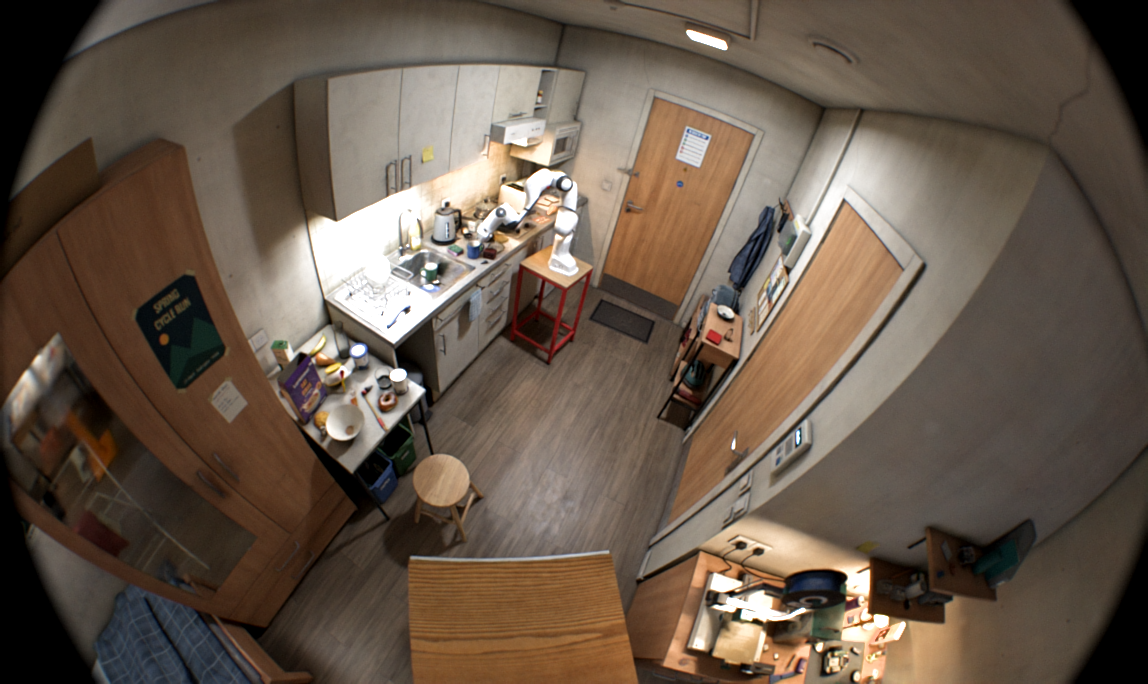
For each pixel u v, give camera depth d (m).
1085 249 0.199
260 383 0.882
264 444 0.953
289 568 1.183
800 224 1.721
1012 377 0.442
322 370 1.557
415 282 2.159
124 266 0.319
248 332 1.246
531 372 2.858
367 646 1.217
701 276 3.315
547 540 1.955
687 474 2.156
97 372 0.278
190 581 0.564
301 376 1.243
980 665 0.442
